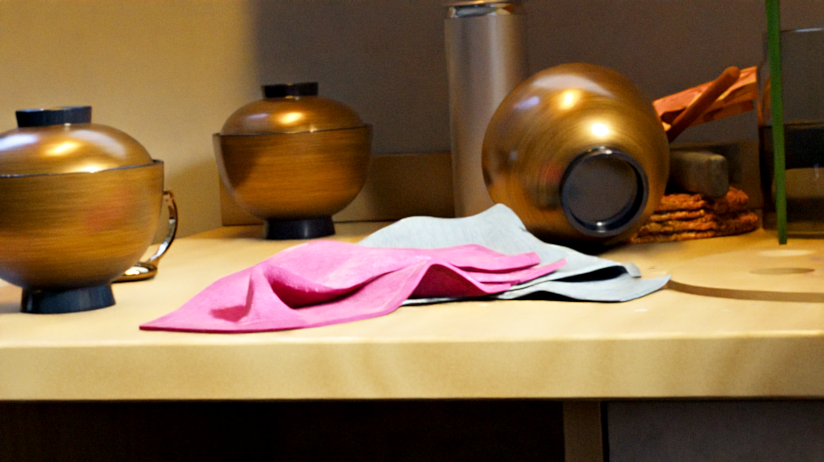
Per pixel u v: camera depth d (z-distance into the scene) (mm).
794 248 1123
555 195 1171
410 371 907
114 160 1045
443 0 1493
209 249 1371
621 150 1168
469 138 1377
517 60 1375
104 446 1284
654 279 1021
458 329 919
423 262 997
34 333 991
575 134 1164
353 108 1523
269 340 926
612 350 878
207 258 1310
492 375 896
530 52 1479
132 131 1578
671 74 1450
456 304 1007
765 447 894
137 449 1331
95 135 1052
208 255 1330
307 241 1387
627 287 1013
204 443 1438
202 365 936
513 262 1056
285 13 1530
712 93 1243
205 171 1564
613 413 912
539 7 1473
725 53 1437
